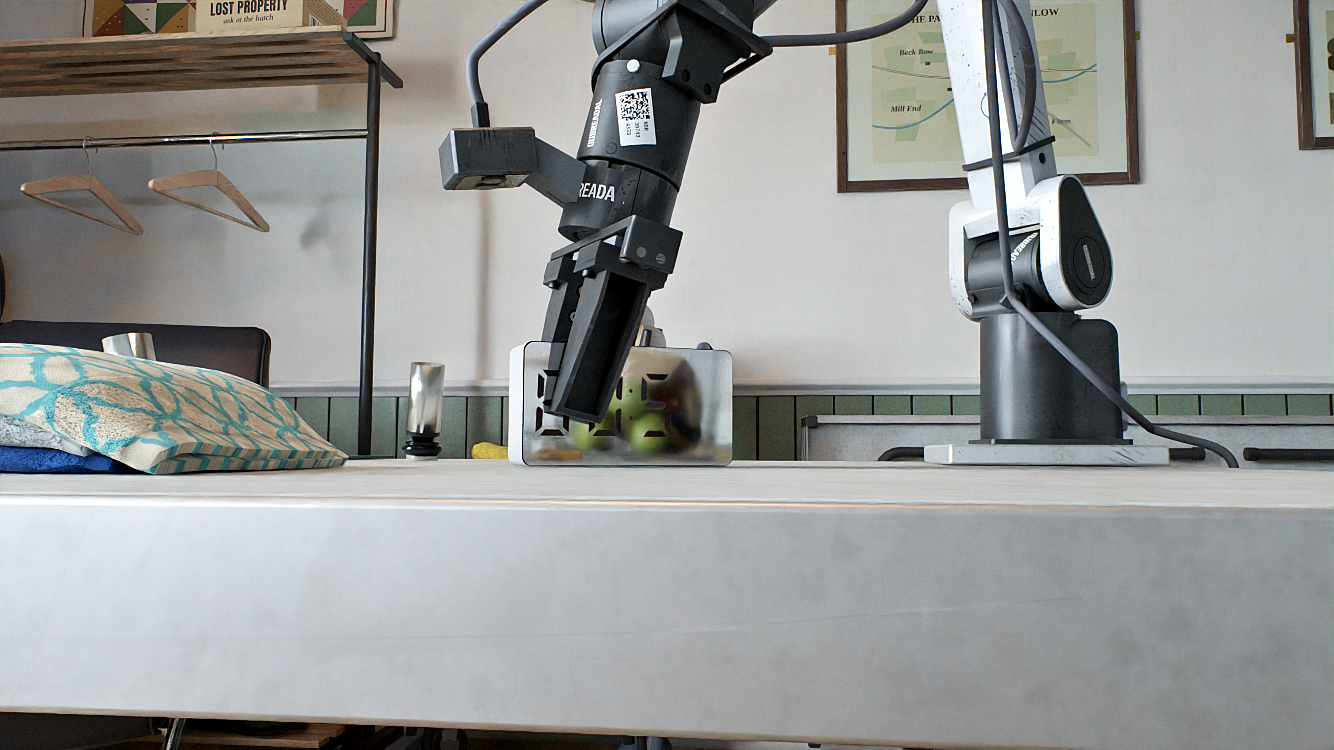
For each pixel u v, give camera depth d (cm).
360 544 17.8
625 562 17.2
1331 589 15.7
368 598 17.7
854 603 16.6
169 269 276.3
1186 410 238.1
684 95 50.3
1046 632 16.2
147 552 18.3
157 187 219.6
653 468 46.8
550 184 49.4
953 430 224.8
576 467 48.7
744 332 254.0
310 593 17.9
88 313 278.5
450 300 265.0
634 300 48.1
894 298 249.8
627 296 49.3
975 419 222.0
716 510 17.1
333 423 265.9
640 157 49.2
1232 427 217.2
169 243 277.0
